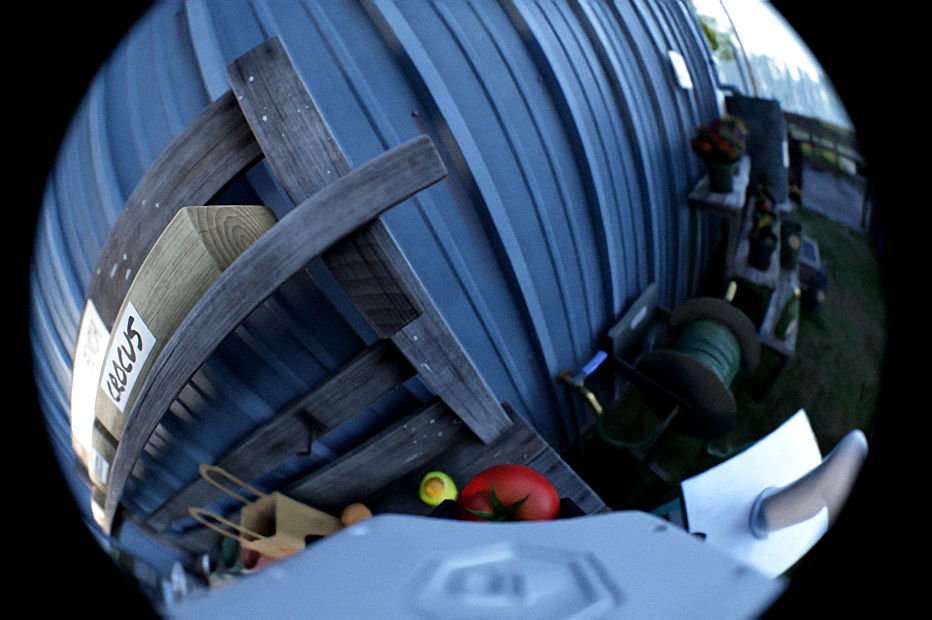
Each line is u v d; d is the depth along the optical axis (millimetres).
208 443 330
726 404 343
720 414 369
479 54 315
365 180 95
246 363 343
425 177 105
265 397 377
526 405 708
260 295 91
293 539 237
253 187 253
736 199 479
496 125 388
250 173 238
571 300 631
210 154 155
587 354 768
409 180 103
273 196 267
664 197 709
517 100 381
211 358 294
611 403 1022
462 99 345
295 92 149
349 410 353
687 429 516
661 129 586
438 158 104
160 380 68
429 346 316
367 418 493
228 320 86
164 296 74
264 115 145
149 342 71
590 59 387
